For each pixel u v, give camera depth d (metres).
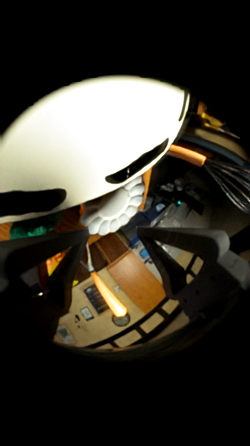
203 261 1.356
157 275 1.423
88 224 0.207
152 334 0.616
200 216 2.216
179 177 3.582
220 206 1.742
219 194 2.227
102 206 0.222
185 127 0.514
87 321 0.868
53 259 0.159
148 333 0.651
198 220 2.125
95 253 1.833
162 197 2.047
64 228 0.188
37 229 0.077
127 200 0.274
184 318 0.611
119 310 0.128
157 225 2.143
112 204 0.243
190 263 1.414
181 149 0.093
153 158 0.072
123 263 1.123
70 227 0.201
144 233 0.074
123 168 0.062
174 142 1.468
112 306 0.136
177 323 0.608
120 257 1.202
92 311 1.028
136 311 1.015
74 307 1.043
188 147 1.295
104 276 1.509
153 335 0.595
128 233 1.465
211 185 2.729
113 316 0.932
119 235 1.928
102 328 0.786
